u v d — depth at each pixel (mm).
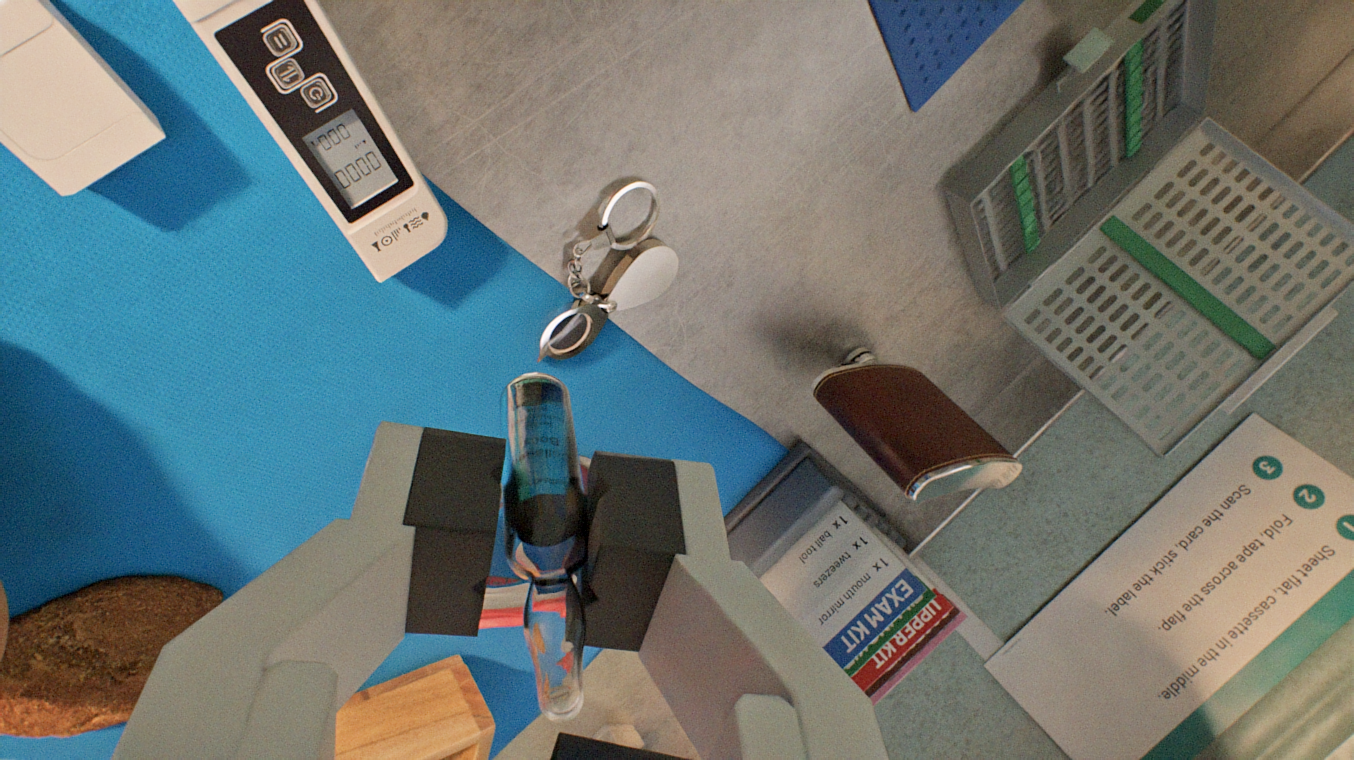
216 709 65
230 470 316
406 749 430
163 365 276
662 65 312
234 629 70
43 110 203
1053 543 723
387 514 85
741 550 553
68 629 310
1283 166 669
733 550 556
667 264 369
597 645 100
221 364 287
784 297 448
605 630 98
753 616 85
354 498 362
